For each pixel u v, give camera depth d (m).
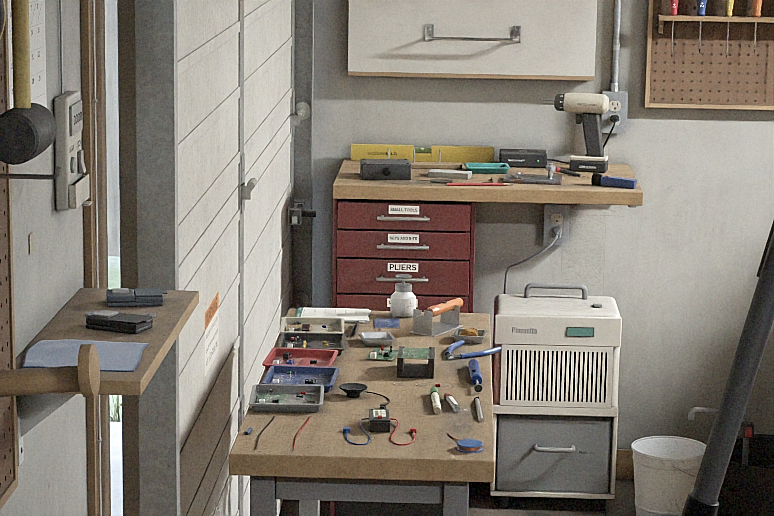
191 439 3.501
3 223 2.226
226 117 3.922
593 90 5.497
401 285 4.058
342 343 3.772
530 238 5.587
